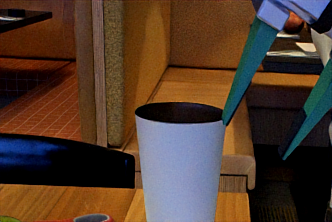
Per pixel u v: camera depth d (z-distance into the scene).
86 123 2.136
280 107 3.575
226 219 0.772
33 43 3.826
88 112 2.124
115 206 0.789
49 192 0.820
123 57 2.084
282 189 3.336
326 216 0.779
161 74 3.439
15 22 2.785
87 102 2.113
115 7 2.024
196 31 3.866
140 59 2.505
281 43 2.642
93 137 2.152
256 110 3.603
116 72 2.089
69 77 3.398
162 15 3.299
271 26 0.371
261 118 3.620
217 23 3.858
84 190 0.836
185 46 3.893
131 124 2.354
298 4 0.366
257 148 3.687
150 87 2.926
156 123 0.550
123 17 2.047
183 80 3.528
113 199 0.811
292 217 2.968
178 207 0.579
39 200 0.792
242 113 2.841
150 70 2.877
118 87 2.105
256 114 3.611
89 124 2.137
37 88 3.057
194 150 0.561
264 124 3.632
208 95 3.193
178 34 3.865
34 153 1.048
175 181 0.569
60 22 3.794
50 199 0.797
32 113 2.583
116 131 2.151
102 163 1.007
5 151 1.049
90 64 2.075
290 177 3.537
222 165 2.211
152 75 2.974
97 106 2.120
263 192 3.272
